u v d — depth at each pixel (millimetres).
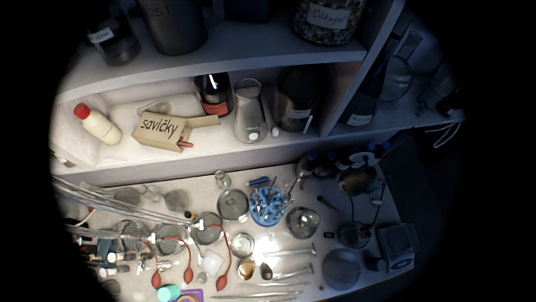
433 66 540
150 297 784
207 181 1061
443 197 1686
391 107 499
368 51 237
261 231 941
